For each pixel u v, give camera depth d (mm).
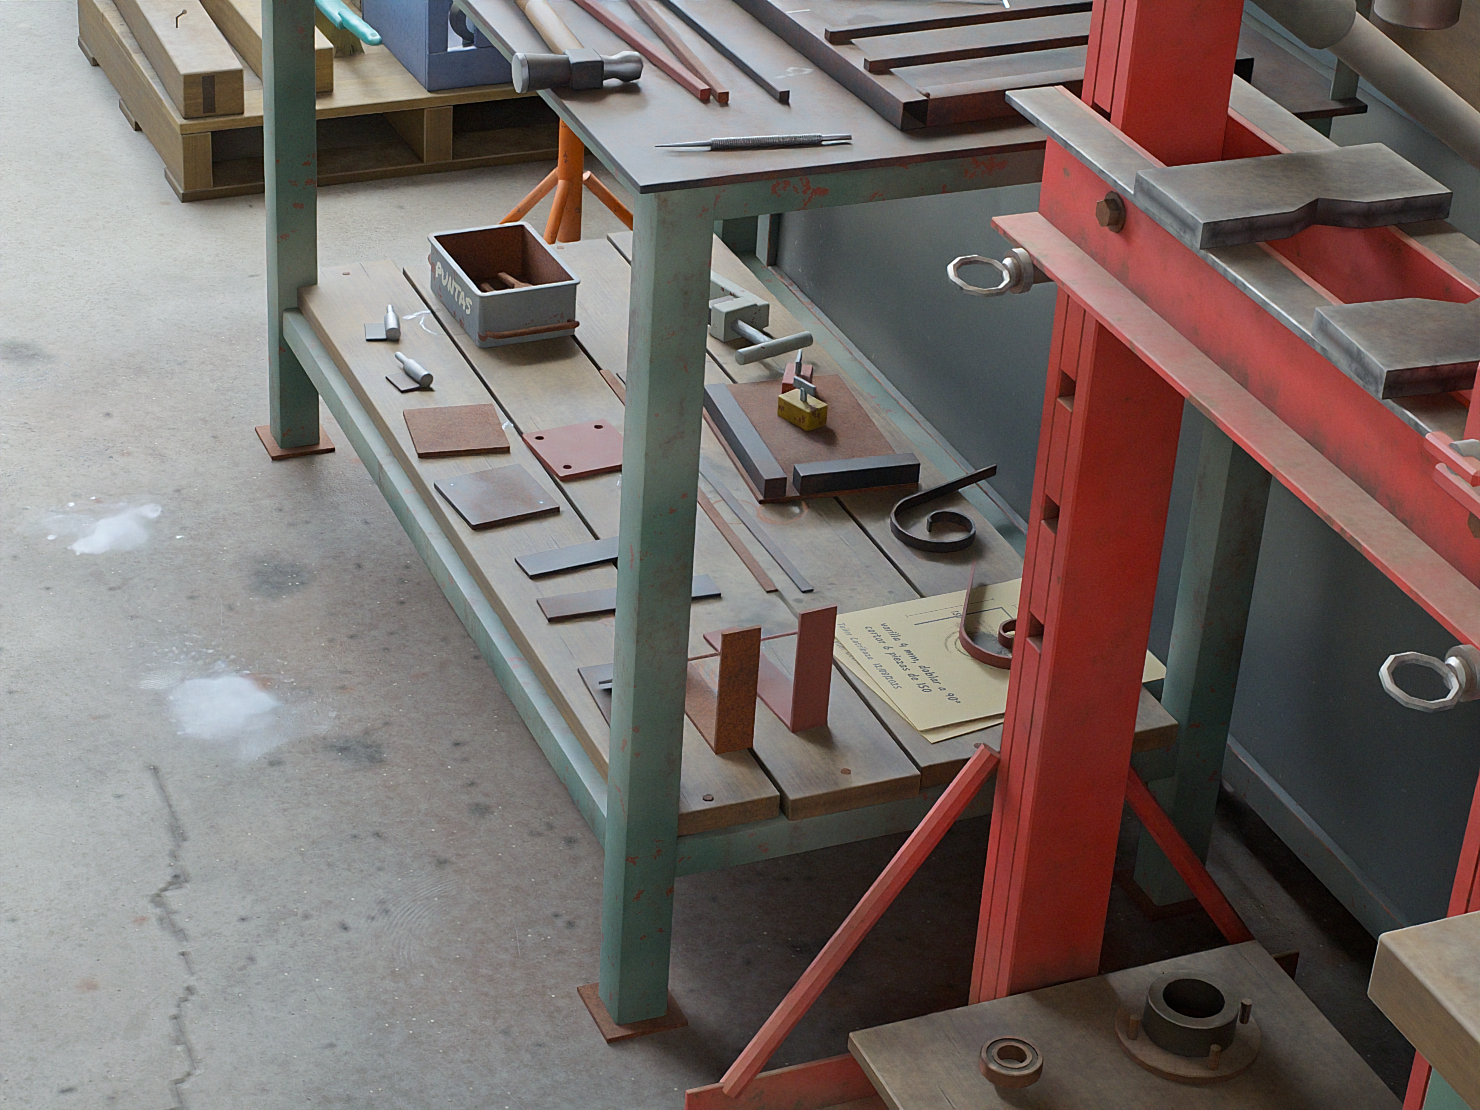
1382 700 2702
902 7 2647
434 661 3252
